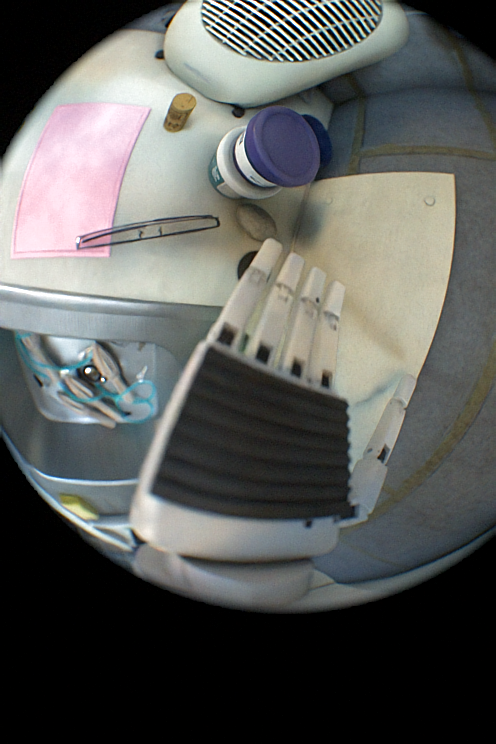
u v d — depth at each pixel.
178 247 0.173
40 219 0.054
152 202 0.139
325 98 0.236
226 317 0.087
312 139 0.130
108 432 0.211
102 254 0.117
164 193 0.145
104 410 0.213
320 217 0.252
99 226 0.107
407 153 0.168
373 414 0.171
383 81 0.149
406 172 0.163
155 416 0.319
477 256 0.120
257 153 0.104
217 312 0.222
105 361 0.214
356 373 0.195
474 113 0.075
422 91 0.122
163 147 0.124
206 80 0.096
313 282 0.129
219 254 0.209
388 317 0.178
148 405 0.311
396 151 0.179
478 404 0.100
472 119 0.082
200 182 0.166
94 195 0.093
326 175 0.263
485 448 0.073
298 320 0.110
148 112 0.092
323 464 0.053
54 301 0.083
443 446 0.112
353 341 0.203
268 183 0.143
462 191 0.125
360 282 0.204
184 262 0.182
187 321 0.198
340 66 0.077
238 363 0.066
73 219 0.085
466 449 0.091
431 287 0.148
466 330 0.126
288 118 0.108
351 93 0.208
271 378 0.069
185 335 0.199
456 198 0.132
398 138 0.174
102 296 0.125
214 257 0.205
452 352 0.133
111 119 0.068
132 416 0.282
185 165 0.148
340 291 0.138
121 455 0.184
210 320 0.219
